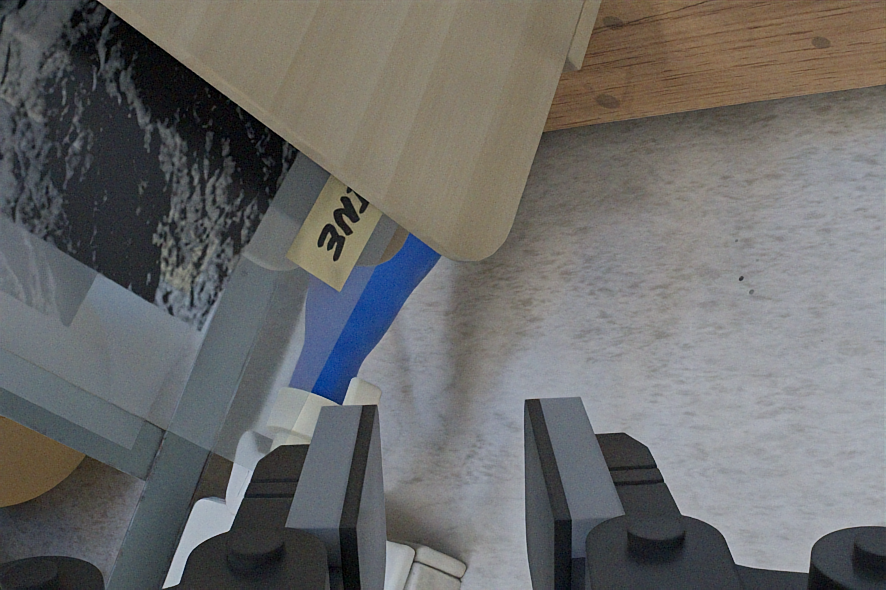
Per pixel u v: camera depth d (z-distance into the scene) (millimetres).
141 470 584
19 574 81
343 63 279
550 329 526
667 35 418
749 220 477
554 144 593
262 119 264
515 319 546
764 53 407
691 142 525
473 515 499
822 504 387
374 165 285
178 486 598
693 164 517
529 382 518
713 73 431
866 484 379
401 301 471
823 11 372
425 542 511
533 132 334
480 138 316
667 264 497
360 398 427
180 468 600
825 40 387
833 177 457
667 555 85
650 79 450
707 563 83
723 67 425
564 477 104
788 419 415
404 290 468
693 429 443
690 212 503
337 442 116
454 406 544
